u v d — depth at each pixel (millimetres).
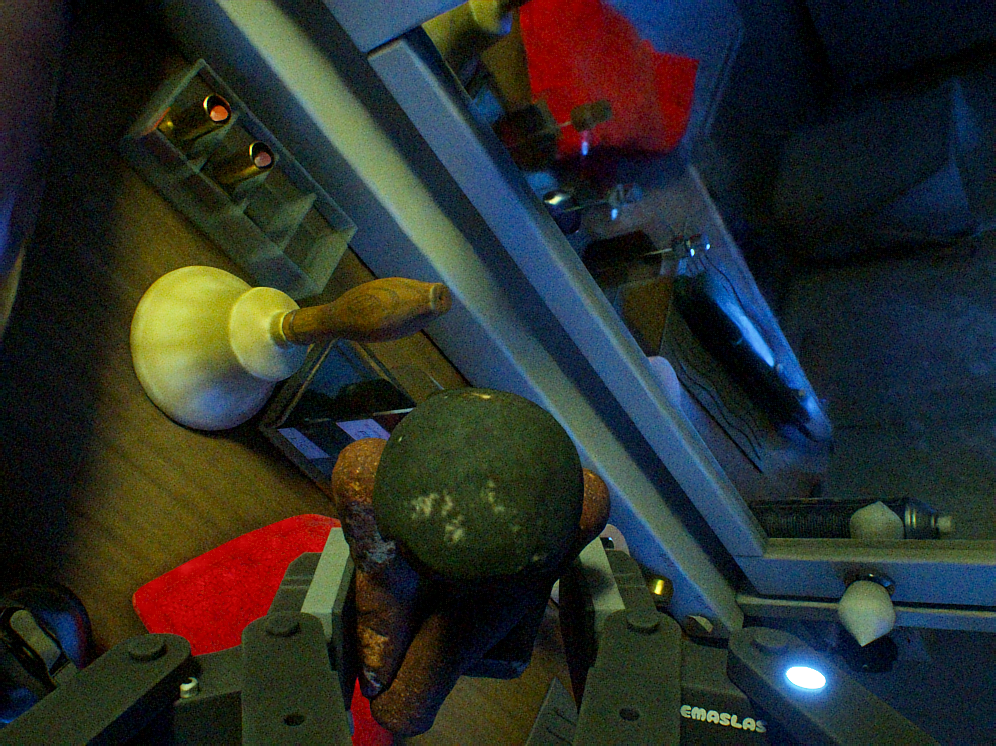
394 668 153
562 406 583
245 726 102
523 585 145
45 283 378
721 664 134
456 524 106
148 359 402
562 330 593
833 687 120
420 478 108
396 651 151
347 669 147
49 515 369
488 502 106
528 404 114
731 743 128
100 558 384
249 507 445
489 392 114
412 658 152
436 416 111
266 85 436
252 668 122
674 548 681
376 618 148
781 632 134
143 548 399
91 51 405
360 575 147
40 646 313
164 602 392
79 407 384
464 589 118
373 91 476
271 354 395
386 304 342
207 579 408
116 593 388
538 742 600
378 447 134
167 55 436
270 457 458
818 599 710
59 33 338
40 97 323
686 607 739
